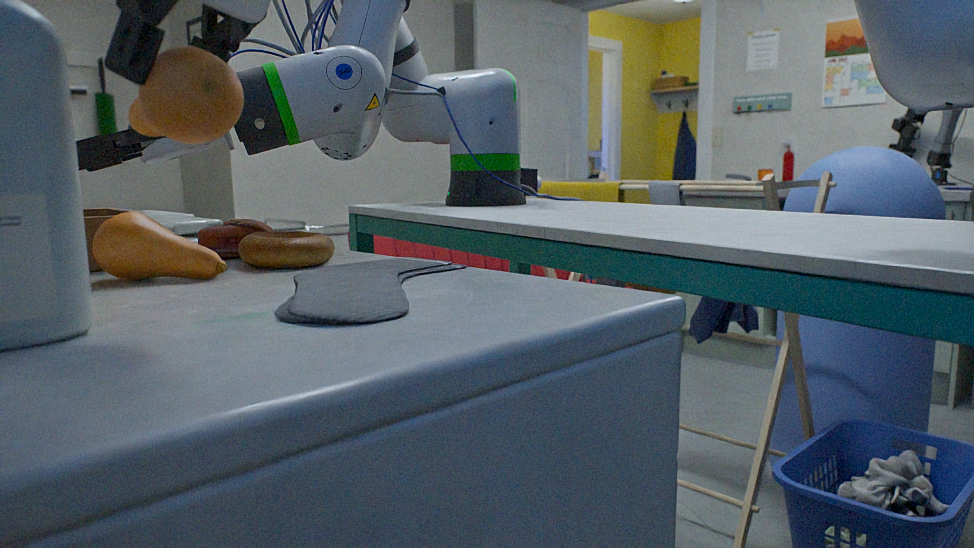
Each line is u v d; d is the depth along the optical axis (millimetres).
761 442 1856
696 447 2542
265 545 325
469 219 1001
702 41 4004
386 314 495
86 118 3409
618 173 6504
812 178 2143
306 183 3593
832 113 3569
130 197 3585
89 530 271
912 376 2064
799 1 3618
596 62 7338
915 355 2055
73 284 447
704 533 1952
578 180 2412
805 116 3665
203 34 535
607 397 508
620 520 537
